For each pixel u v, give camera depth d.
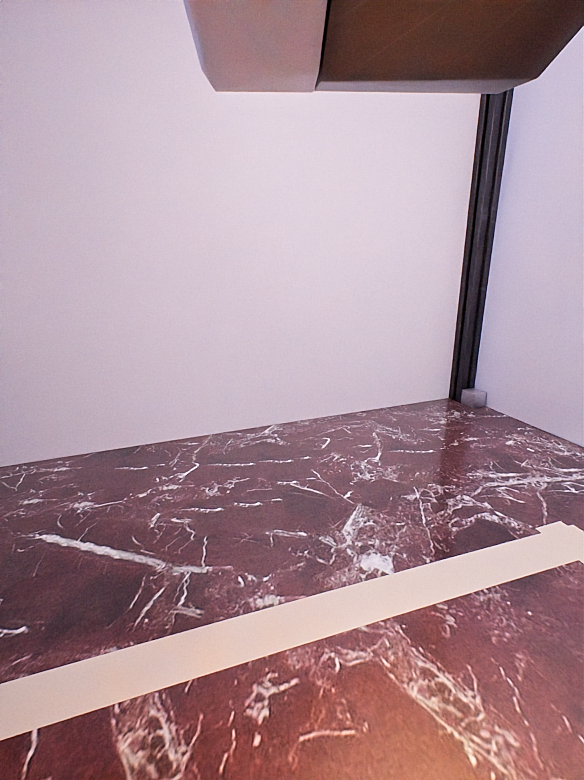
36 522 0.430
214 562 0.350
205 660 0.258
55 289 0.525
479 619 0.278
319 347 0.672
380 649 0.259
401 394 0.760
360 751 0.204
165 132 0.503
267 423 0.692
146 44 0.468
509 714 0.218
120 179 0.505
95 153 0.488
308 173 0.572
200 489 0.481
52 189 0.488
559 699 0.224
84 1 0.440
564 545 0.349
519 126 0.582
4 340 0.527
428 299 0.706
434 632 0.270
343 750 0.205
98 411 0.596
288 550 0.361
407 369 0.744
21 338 0.532
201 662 0.257
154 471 0.537
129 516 0.431
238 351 0.631
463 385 0.750
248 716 0.223
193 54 0.485
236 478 0.504
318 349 0.673
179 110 0.500
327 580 0.322
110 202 0.510
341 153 0.576
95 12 0.446
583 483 0.449
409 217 0.642
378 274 0.659
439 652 0.255
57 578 0.342
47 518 0.436
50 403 0.571
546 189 0.550
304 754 0.204
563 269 0.538
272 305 0.622
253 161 0.545
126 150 0.497
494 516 0.396
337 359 0.691
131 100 0.482
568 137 0.509
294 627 0.279
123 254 0.535
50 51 0.446
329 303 0.650
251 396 0.665
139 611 0.301
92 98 0.470
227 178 0.542
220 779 0.196
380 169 0.601
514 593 0.299
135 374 0.594
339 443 0.598
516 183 0.600
